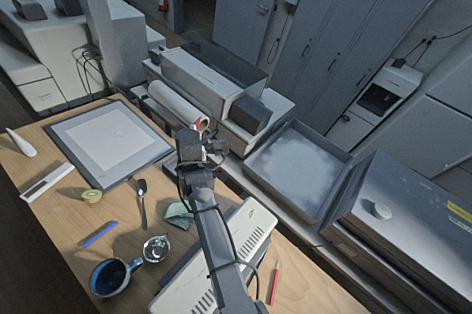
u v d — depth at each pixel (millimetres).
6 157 762
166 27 3686
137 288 598
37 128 865
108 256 633
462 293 579
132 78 1245
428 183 843
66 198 714
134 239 676
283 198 838
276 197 873
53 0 896
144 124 987
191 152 430
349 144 2220
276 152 1051
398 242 641
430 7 1586
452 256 648
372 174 810
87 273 597
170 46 3288
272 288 662
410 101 1617
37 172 750
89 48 920
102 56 957
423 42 1695
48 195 708
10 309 1120
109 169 805
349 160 1070
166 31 3592
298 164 1029
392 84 1693
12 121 1855
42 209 678
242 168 949
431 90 1379
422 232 683
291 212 856
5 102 1970
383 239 651
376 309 1483
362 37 1612
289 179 958
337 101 2003
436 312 634
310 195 924
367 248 693
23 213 1419
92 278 511
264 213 711
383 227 665
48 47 852
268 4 2200
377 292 724
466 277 612
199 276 556
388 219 689
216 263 316
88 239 650
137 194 773
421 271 623
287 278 695
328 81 1958
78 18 901
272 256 730
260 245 699
